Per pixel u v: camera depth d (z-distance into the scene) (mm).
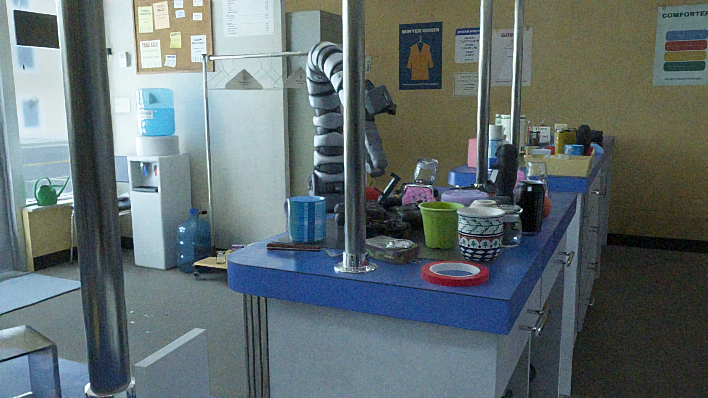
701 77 4539
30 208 4275
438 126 5492
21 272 4331
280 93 4141
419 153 5611
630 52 4722
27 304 3616
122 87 4765
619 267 4339
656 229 4836
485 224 1073
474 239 1082
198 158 4541
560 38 4928
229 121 4364
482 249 1083
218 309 3531
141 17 4555
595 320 3306
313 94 2049
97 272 542
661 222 4812
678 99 4628
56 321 3358
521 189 1317
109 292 549
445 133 5473
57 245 4529
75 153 525
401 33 5506
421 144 5589
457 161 5465
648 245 4876
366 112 1629
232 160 4406
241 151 4359
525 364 1444
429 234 1210
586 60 4868
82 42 509
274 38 4095
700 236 4707
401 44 5523
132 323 3318
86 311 551
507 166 1676
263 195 4334
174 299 3716
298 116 4185
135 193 4362
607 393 2486
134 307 3577
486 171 1925
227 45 4270
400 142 5677
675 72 4608
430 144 5551
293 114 4200
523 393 1457
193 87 4459
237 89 3982
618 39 4744
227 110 4357
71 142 525
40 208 4323
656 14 4605
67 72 514
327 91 2035
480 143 1909
